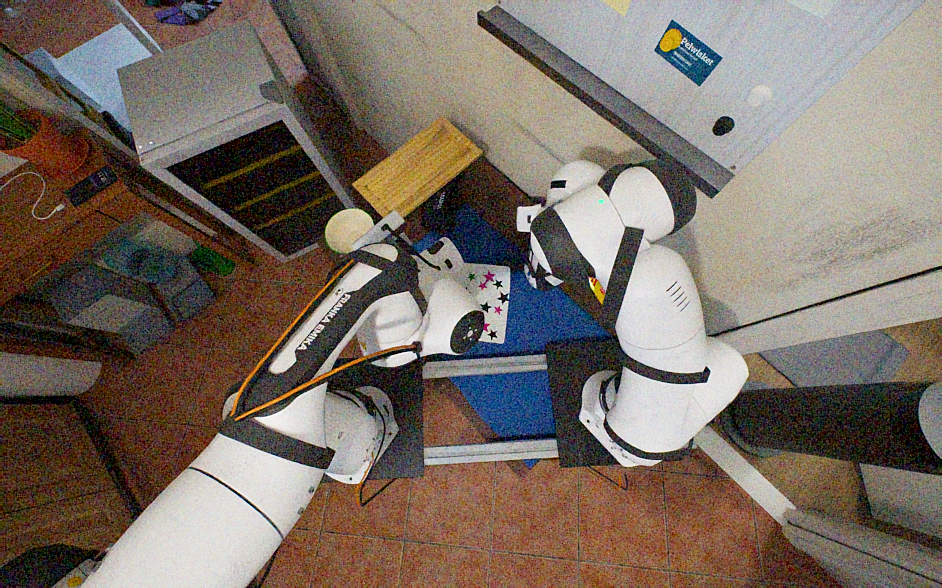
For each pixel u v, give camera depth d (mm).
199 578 269
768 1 420
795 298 679
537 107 869
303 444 340
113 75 2108
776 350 1713
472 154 1054
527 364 967
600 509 1542
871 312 571
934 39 353
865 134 441
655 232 465
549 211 487
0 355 1415
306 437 348
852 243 537
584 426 903
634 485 1566
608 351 958
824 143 479
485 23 720
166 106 1210
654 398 521
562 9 630
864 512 1507
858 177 476
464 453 904
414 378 953
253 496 307
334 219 1094
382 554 1517
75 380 1691
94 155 1250
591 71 671
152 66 1269
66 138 1188
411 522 1550
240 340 1825
